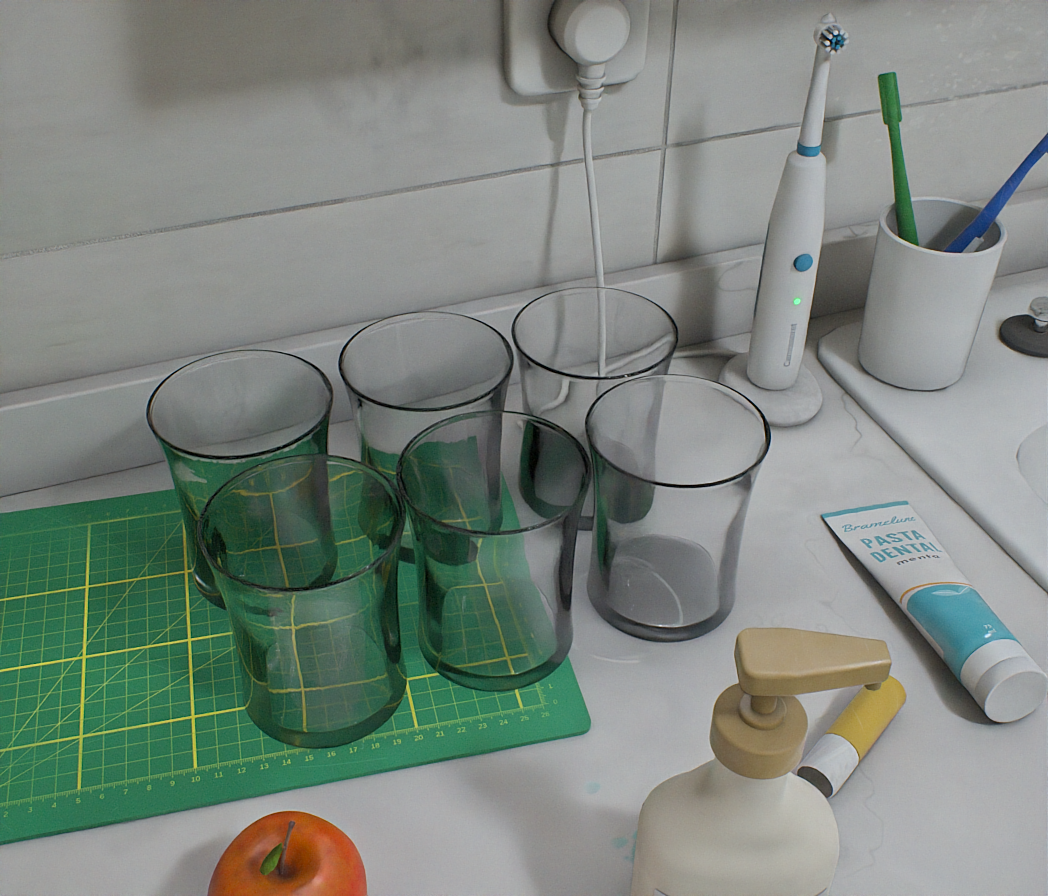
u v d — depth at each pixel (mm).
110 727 587
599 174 759
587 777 573
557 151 739
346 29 649
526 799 563
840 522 705
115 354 709
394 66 670
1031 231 906
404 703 601
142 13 607
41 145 626
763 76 761
